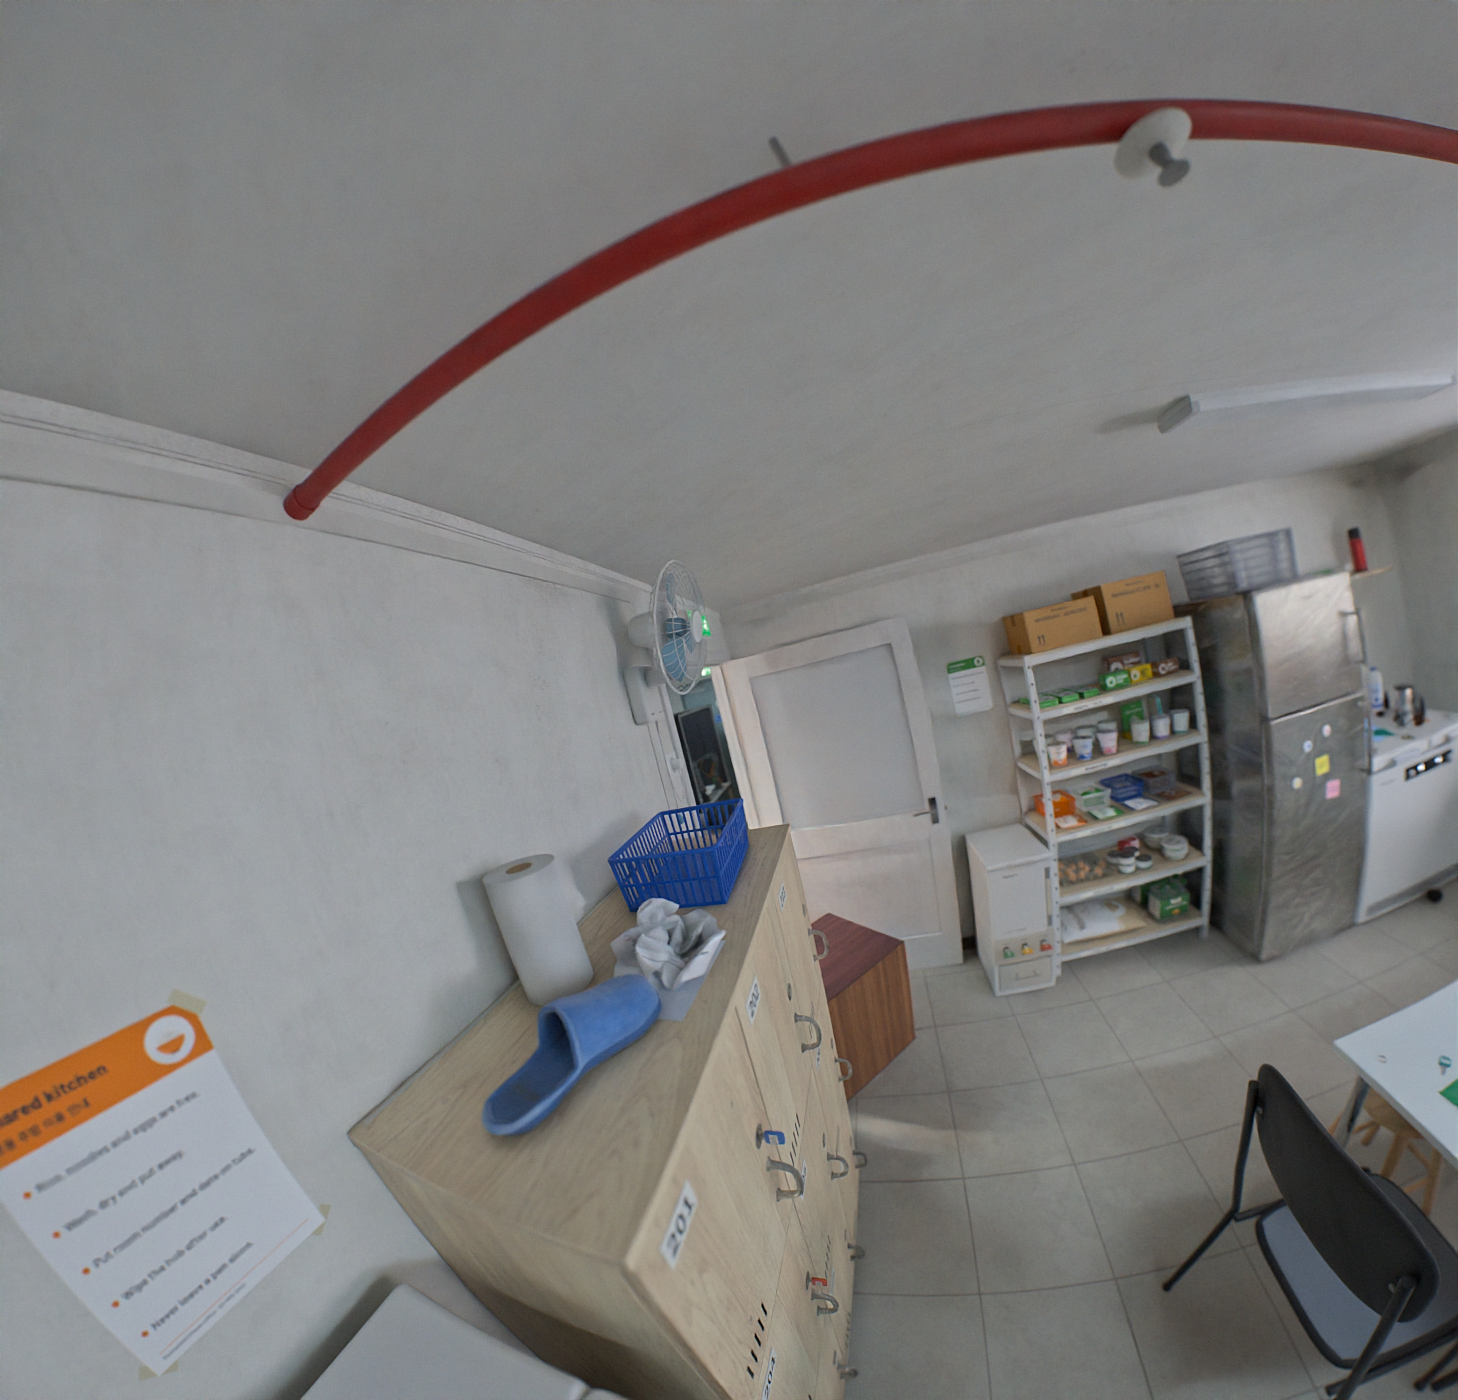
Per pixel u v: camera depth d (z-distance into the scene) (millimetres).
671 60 160
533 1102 357
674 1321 215
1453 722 771
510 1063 439
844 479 1023
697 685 6070
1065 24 107
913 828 2208
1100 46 114
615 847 1024
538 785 826
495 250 286
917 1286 755
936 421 783
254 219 167
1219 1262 428
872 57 161
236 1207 197
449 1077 418
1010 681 2104
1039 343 533
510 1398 156
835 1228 723
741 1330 283
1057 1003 1638
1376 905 949
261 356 281
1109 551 1856
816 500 1133
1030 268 378
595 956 674
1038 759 1967
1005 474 1143
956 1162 1119
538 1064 415
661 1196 263
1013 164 241
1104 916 1798
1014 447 951
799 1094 688
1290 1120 301
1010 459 1029
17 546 168
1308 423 774
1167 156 138
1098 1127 1005
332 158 157
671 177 257
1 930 130
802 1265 488
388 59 112
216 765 332
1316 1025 813
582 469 722
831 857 2381
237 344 255
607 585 1277
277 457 416
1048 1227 774
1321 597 1011
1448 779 775
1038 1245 736
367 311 294
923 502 1306
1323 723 1051
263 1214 213
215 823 319
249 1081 266
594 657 1136
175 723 299
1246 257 279
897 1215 1002
